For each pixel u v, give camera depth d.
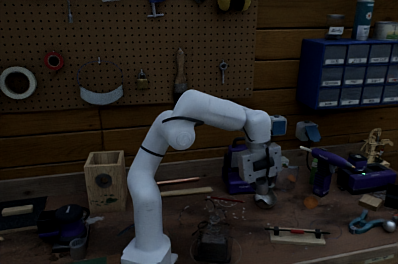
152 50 1.252
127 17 1.189
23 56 1.150
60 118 1.279
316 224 1.200
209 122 0.883
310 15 1.385
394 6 1.469
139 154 0.981
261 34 1.361
